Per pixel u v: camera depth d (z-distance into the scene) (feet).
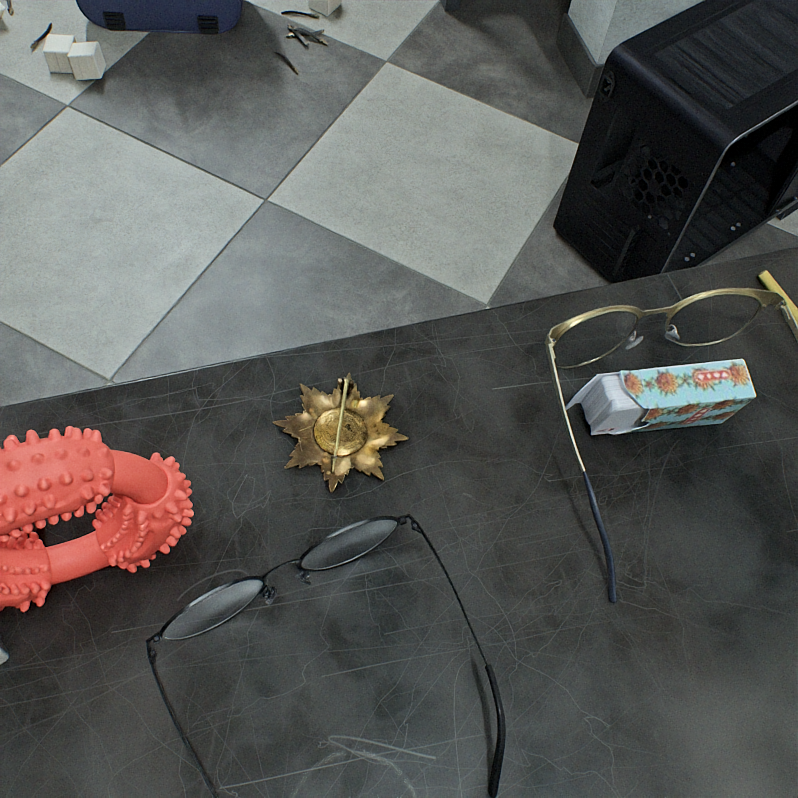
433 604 1.436
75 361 4.465
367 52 5.786
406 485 1.540
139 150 5.215
